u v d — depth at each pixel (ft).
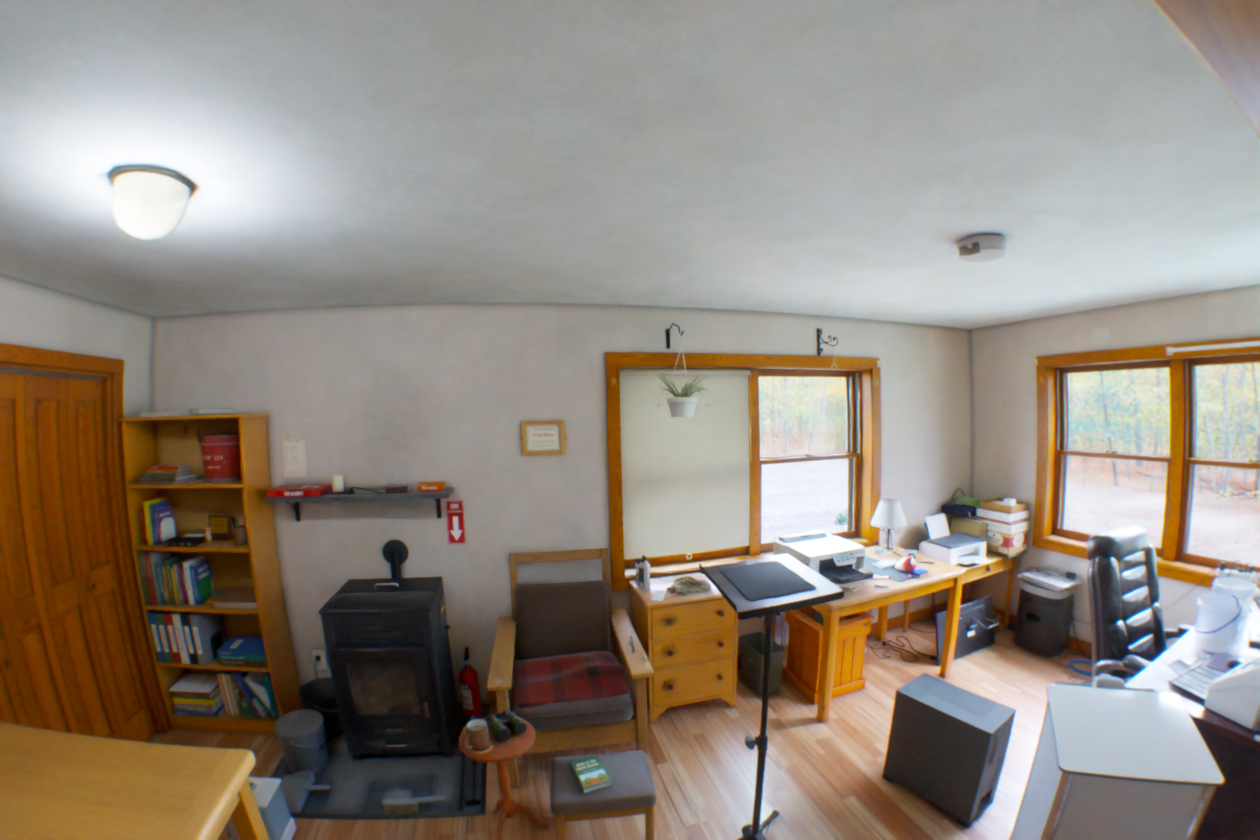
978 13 1.817
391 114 2.778
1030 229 4.664
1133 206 3.593
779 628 10.509
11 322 3.786
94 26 1.288
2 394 3.748
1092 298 7.519
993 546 10.403
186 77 1.901
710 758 7.220
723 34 2.249
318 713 6.621
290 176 3.336
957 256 5.930
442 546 8.643
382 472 8.348
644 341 9.603
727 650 8.668
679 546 10.125
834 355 10.766
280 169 3.193
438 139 3.184
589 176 4.006
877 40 2.175
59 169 2.221
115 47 1.474
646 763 5.995
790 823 5.590
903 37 2.116
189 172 2.880
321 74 2.231
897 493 11.330
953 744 5.271
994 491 11.311
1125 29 1.592
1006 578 10.781
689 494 10.165
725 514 10.386
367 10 1.833
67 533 4.856
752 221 5.118
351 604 6.816
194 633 6.488
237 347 7.562
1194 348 6.186
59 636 4.331
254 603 6.898
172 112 2.146
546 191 4.263
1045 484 9.797
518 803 6.130
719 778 6.702
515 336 8.959
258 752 6.295
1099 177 3.212
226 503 7.455
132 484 6.205
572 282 7.618
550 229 5.253
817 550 8.832
